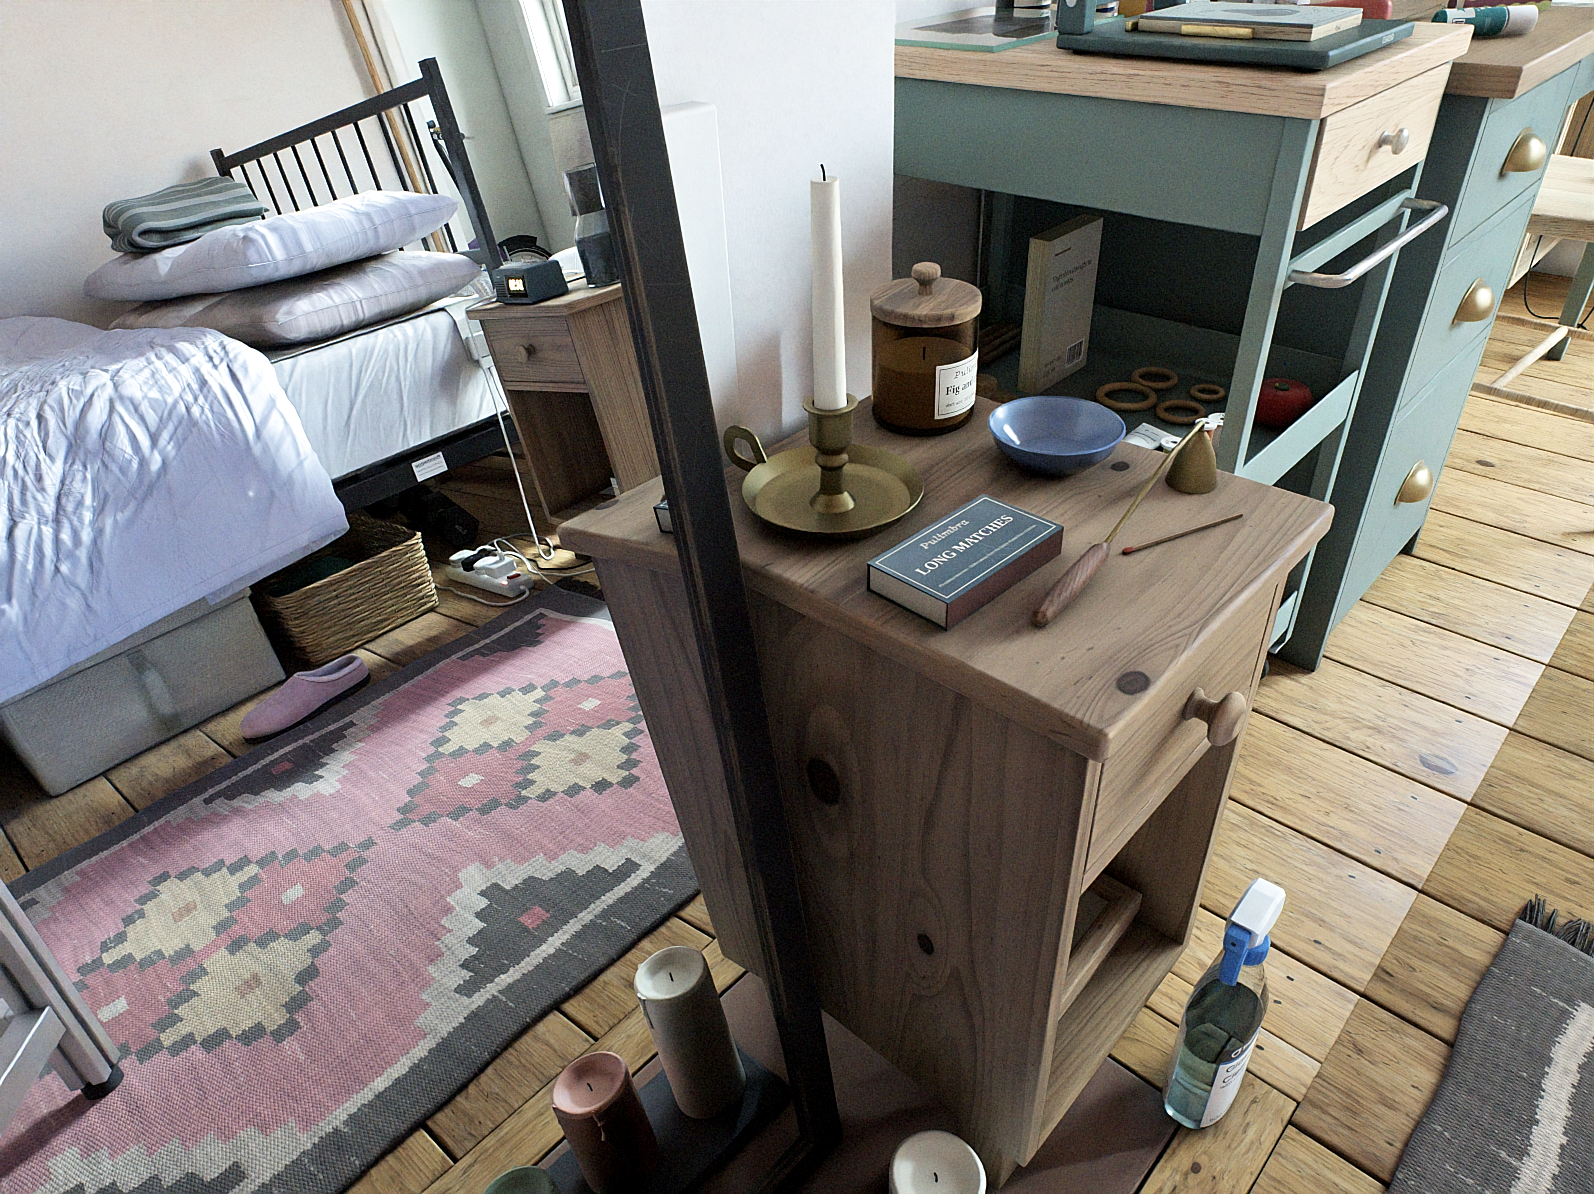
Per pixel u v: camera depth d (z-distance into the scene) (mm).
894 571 623
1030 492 733
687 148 668
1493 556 1639
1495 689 1387
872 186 845
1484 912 1104
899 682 648
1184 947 956
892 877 753
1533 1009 1003
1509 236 1321
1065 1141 927
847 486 745
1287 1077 966
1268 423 1166
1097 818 617
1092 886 949
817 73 758
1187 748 708
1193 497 719
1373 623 1513
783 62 731
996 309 1435
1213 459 717
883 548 682
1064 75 897
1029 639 597
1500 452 1909
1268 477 1050
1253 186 845
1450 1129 914
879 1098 966
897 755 683
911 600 618
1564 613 1514
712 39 681
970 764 637
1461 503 1770
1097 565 630
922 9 1260
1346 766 1284
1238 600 621
